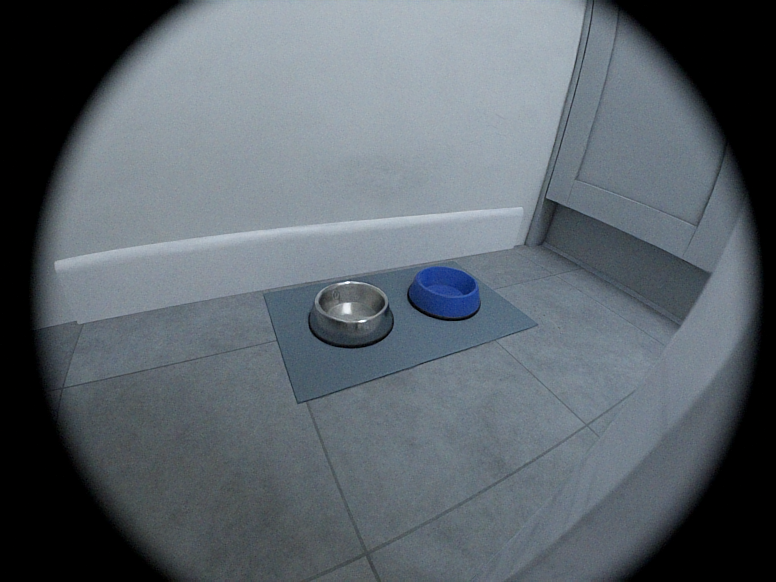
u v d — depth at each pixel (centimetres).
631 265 74.3
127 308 51.5
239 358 46.9
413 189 68.1
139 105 39.1
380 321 51.7
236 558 25.8
